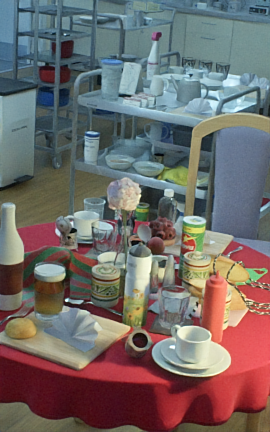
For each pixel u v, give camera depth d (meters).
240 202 3.605
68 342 2.056
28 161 5.612
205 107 4.005
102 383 1.932
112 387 1.934
